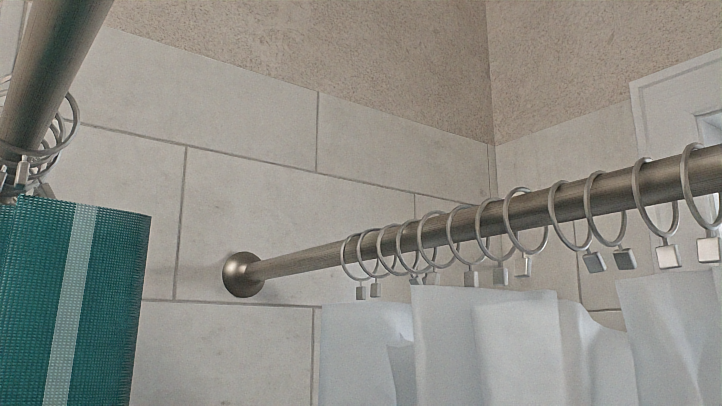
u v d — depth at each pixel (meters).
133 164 0.683
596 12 0.994
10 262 0.280
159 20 0.751
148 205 0.684
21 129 0.310
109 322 0.301
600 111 0.949
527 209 0.370
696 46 0.843
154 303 0.664
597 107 0.963
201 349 0.687
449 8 1.143
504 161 1.103
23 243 0.285
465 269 1.000
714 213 0.779
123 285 0.310
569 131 0.992
